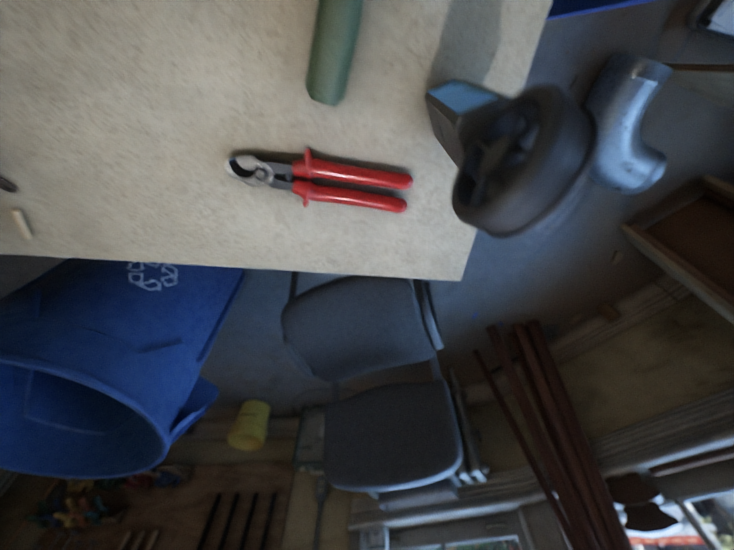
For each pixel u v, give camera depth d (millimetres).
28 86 292
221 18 260
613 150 992
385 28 263
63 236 387
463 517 1581
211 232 382
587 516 1237
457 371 1945
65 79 288
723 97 969
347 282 979
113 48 274
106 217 371
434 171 335
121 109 302
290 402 2169
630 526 1159
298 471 2009
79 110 303
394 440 1037
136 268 987
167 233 383
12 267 1484
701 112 1074
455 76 283
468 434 1587
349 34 241
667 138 1122
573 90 1034
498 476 1590
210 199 356
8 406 996
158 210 365
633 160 1008
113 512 1884
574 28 939
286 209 363
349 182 343
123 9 259
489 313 1645
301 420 2095
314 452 1920
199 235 385
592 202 1267
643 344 1425
